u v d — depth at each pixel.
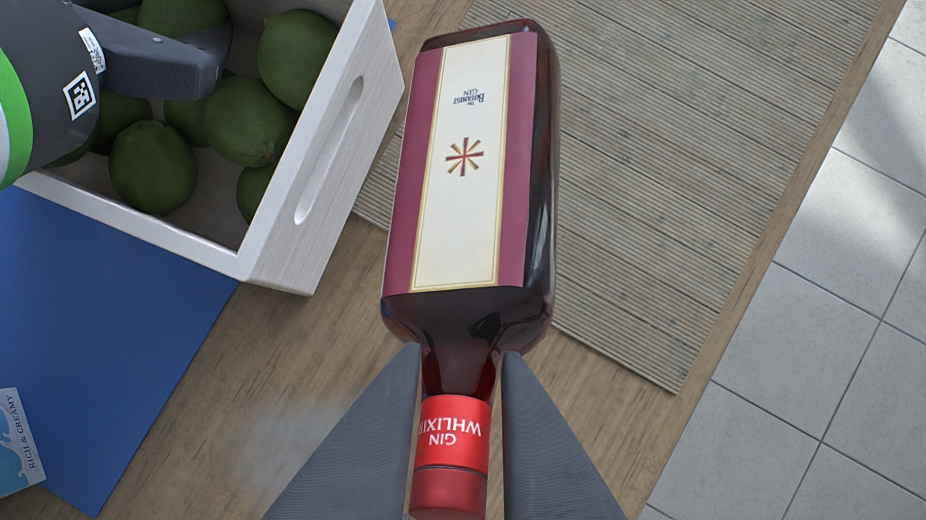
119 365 0.538
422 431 0.176
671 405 0.532
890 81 1.501
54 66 0.308
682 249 0.546
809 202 1.470
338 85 0.400
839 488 1.397
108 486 0.527
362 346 0.541
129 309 0.544
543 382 0.536
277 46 0.430
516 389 0.171
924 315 1.438
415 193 0.211
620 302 0.541
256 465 0.530
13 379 0.538
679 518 1.393
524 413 0.163
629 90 0.562
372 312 0.544
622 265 0.545
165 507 0.527
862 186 1.473
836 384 1.423
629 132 0.558
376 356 0.540
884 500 1.393
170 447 0.533
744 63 0.564
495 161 0.208
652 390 0.534
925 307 1.440
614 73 0.564
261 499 0.527
